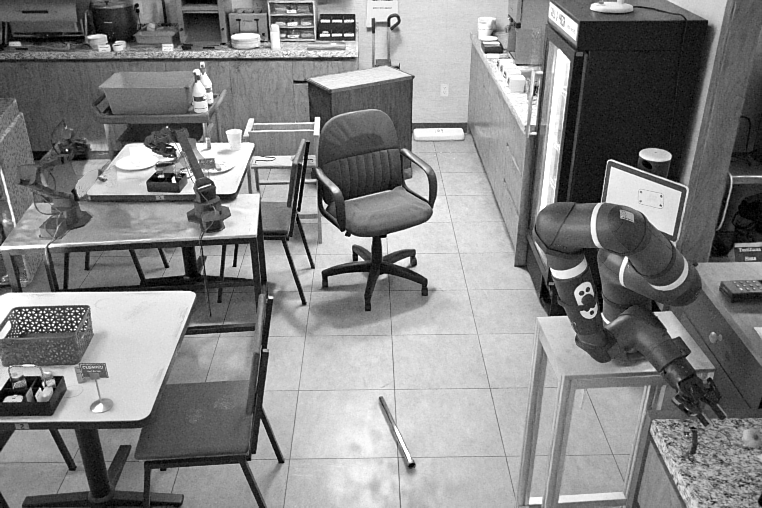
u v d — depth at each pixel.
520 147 4.402
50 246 3.358
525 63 5.341
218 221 3.450
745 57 3.241
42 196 3.412
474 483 3.029
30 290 4.375
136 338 2.628
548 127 4.139
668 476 1.926
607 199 2.133
